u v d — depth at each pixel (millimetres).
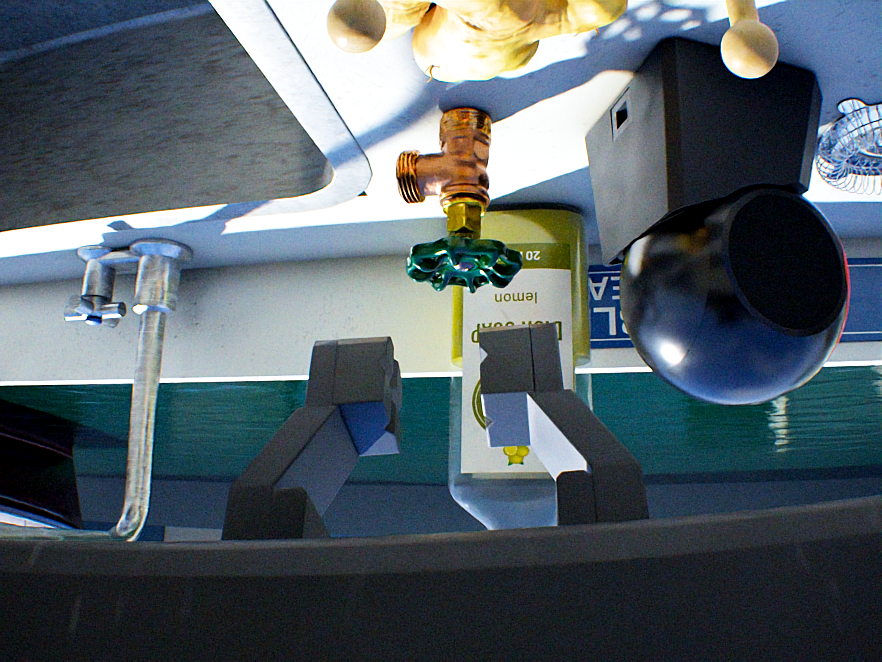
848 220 488
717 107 311
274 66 338
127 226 521
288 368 578
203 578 110
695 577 101
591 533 109
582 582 103
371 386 140
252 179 489
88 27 529
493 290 475
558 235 478
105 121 521
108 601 109
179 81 513
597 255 551
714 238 302
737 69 151
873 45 300
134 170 509
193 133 504
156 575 111
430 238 548
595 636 98
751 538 104
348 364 144
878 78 324
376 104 374
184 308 607
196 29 518
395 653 100
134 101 519
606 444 126
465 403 467
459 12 251
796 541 102
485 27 258
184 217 508
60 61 541
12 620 108
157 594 109
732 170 310
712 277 300
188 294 609
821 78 331
